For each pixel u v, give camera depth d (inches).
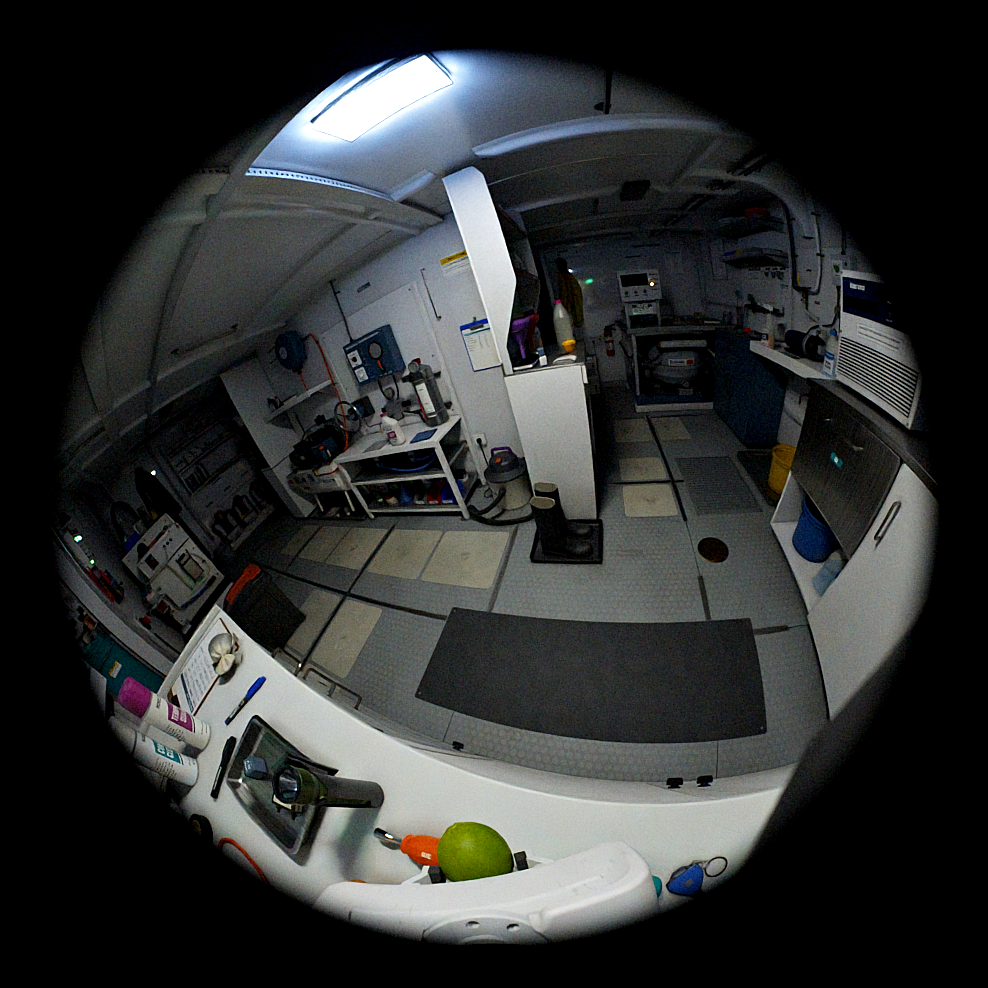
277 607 56.15
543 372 46.14
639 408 102.95
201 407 98.05
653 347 98.31
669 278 90.71
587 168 29.22
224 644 15.56
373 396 81.05
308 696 12.95
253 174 9.33
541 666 41.60
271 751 9.53
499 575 60.26
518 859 3.85
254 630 48.89
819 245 17.54
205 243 14.66
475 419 78.01
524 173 30.58
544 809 6.82
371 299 60.90
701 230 64.02
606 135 16.78
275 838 4.51
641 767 24.19
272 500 137.37
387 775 8.89
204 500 104.20
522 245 52.08
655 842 4.29
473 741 33.81
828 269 18.63
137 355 21.63
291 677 14.23
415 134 15.05
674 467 71.38
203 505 103.55
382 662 48.98
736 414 68.37
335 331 68.61
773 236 29.91
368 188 24.02
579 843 5.25
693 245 73.35
